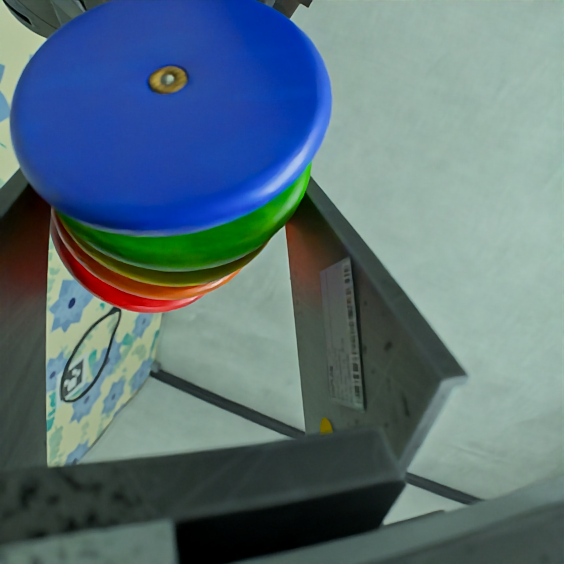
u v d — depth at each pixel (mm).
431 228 648
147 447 781
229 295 807
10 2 158
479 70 529
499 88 534
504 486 862
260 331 823
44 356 82
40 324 80
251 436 893
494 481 861
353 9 531
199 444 823
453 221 633
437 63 539
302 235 92
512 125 548
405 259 688
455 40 517
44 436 78
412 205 638
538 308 665
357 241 72
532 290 651
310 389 90
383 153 616
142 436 794
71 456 666
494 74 526
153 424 826
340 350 72
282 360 843
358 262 65
